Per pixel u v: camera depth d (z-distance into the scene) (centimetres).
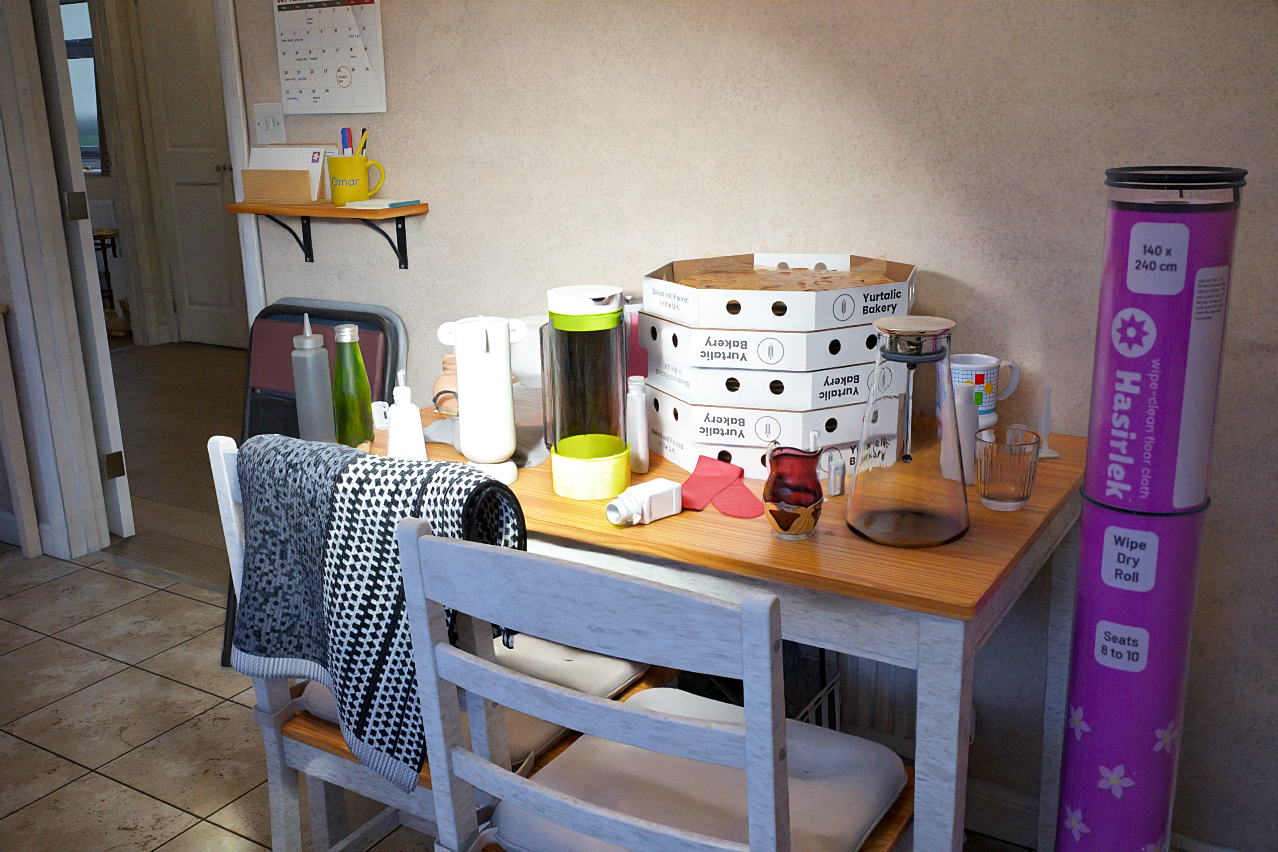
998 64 178.4
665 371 174.4
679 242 214.6
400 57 238.5
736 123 203.2
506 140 229.6
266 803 223.2
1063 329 182.5
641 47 209.4
